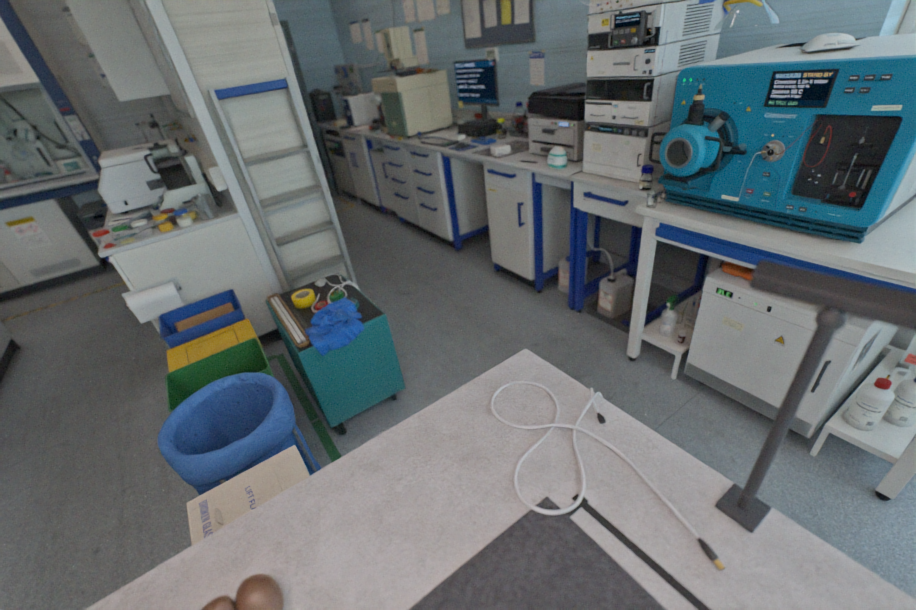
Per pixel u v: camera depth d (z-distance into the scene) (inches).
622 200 80.06
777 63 50.86
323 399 75.34
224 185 91.02
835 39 54.20
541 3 108.40
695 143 55.63
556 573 24.98
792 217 56.27
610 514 27.74
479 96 126.86
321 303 80.43
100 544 69.11
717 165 55.40
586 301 111.58
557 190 106.92
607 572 24.68
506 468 31.71
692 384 82.67
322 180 97.87
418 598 24.90
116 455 85.44
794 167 53.75
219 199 106.75
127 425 92.64
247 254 99.00
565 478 30.39
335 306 76.14
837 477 63.47
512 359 42.11
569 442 32.97
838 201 52.53
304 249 107.18
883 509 58.94
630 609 22.98
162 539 68.44
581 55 105.22
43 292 162.84
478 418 36.20
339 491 31.74
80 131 149.33
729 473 66.10
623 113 74.30
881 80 44.18
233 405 61.40
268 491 45.14
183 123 127.63
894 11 63.07
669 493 28.43
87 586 63.54
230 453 48.60
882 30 63.44
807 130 51.35
